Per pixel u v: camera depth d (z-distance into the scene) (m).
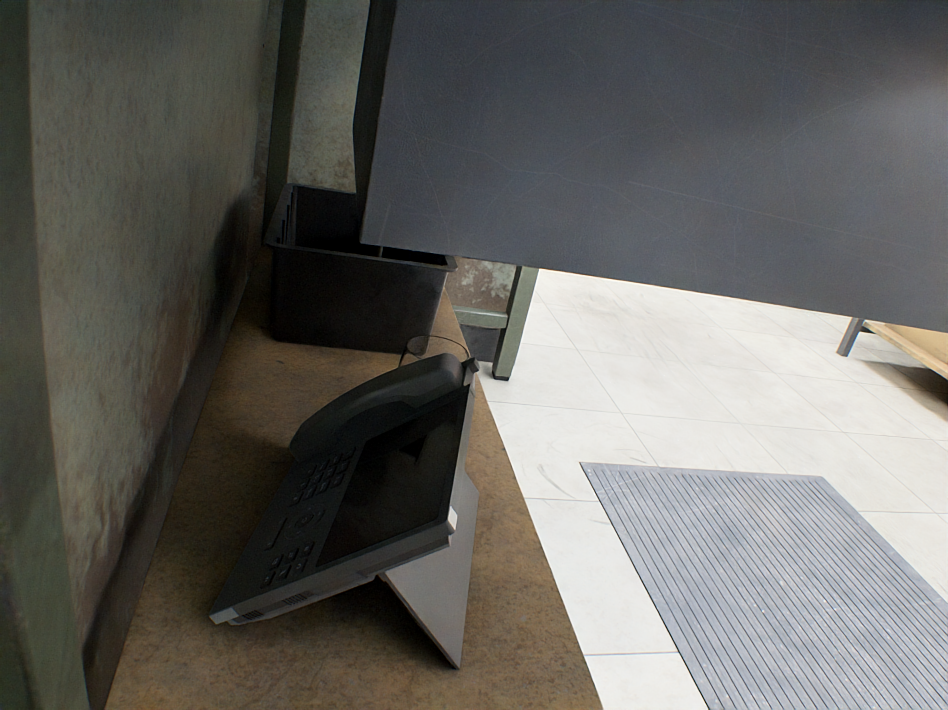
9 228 0.147
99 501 0.487
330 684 0.467
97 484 0.478
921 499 1.422
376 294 0.918
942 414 1.942
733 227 0.390
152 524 0.689
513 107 0.337
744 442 1.500
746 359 2.009
